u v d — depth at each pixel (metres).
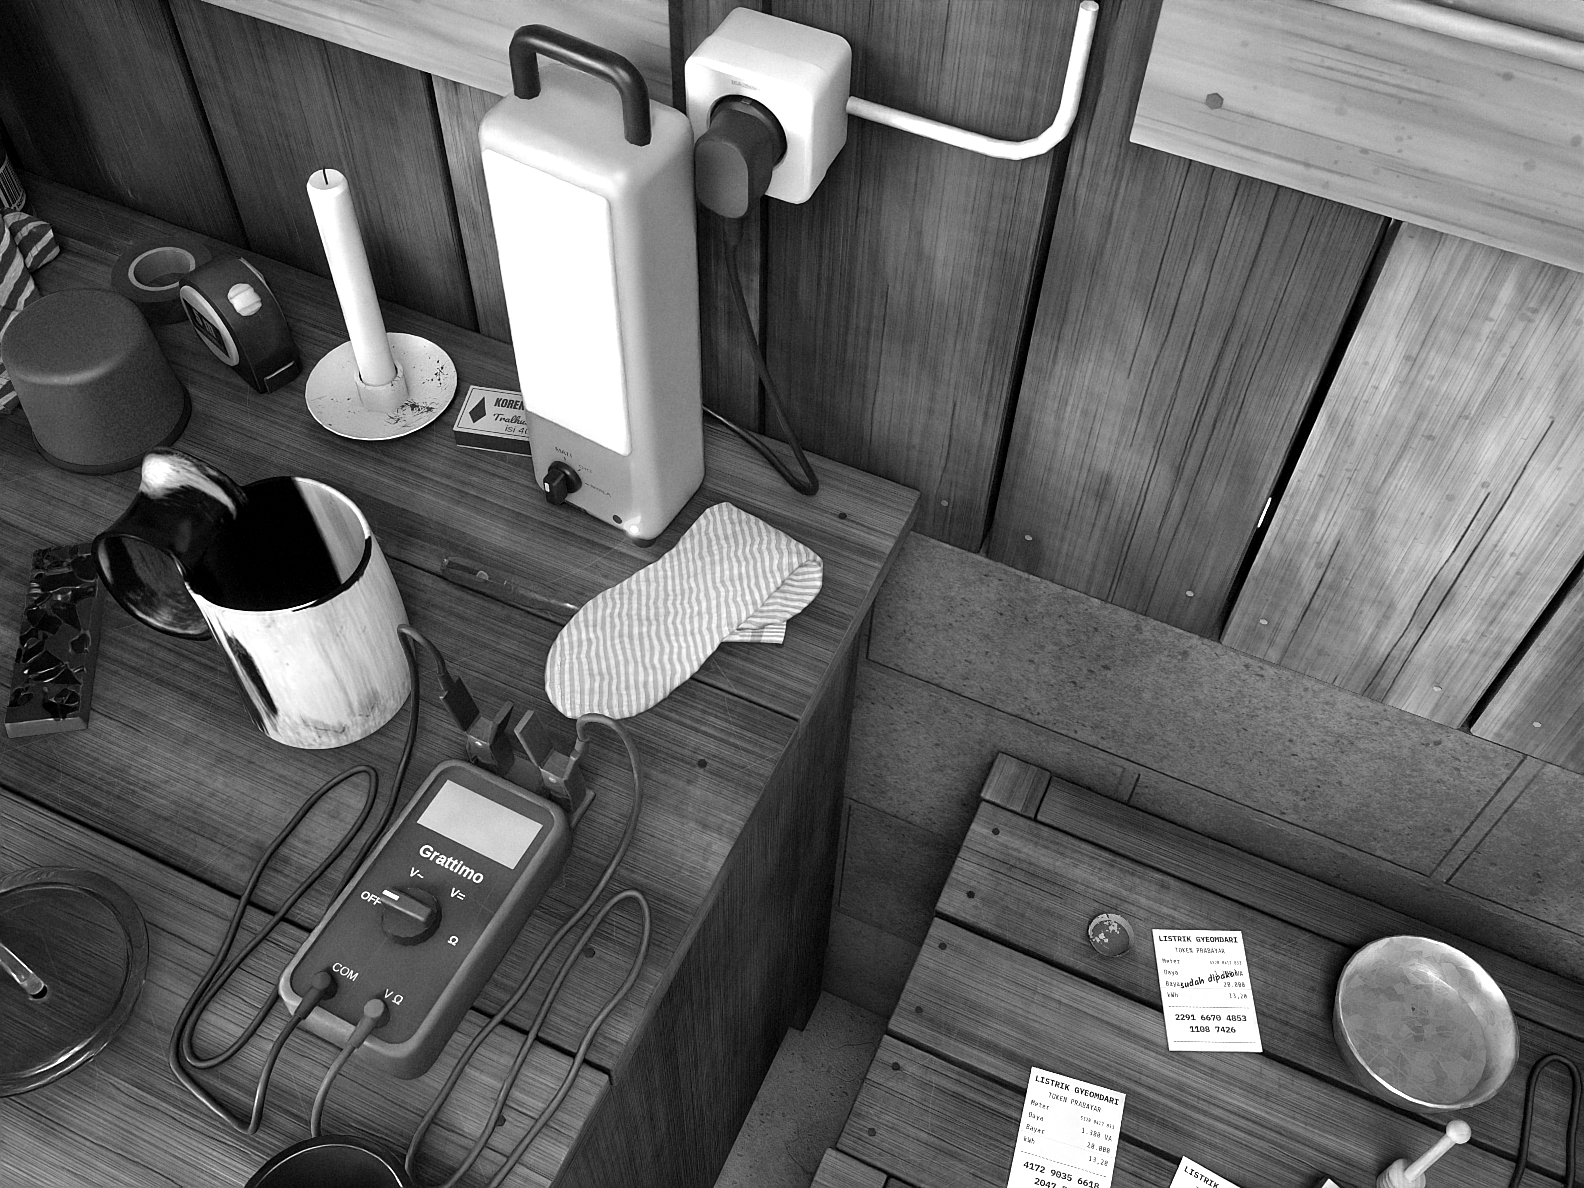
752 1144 1.458
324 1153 0.616
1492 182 0.597
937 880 1.265
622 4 0.711
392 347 0.950
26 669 0.797
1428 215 0.619
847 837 1.276
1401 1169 0.885
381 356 0.893
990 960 0.982
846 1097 1.487
